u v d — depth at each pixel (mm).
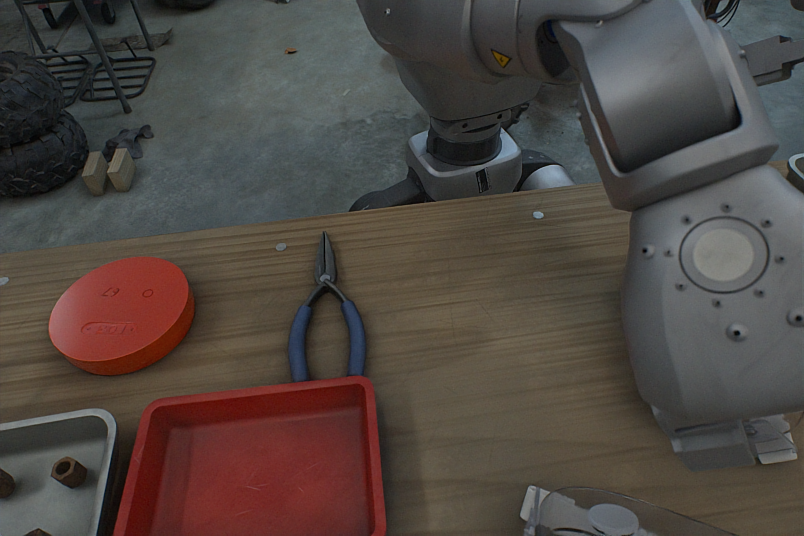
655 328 195
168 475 354
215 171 1910
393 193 680
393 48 323
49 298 467
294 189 1828
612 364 406
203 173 1903
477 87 540
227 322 443
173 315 418
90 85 2263
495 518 333
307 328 431
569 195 542
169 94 2294
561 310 443
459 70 287
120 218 1749
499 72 282
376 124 2090
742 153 177
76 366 406
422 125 2076
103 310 423
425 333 430
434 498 342
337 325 438
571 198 539
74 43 2667
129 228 1715
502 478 350
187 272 484
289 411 379
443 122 606
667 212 192
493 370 405
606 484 345
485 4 253
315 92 2272
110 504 345
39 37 2477
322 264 472
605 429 371
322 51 2533
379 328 435
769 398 178
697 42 178
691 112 184
